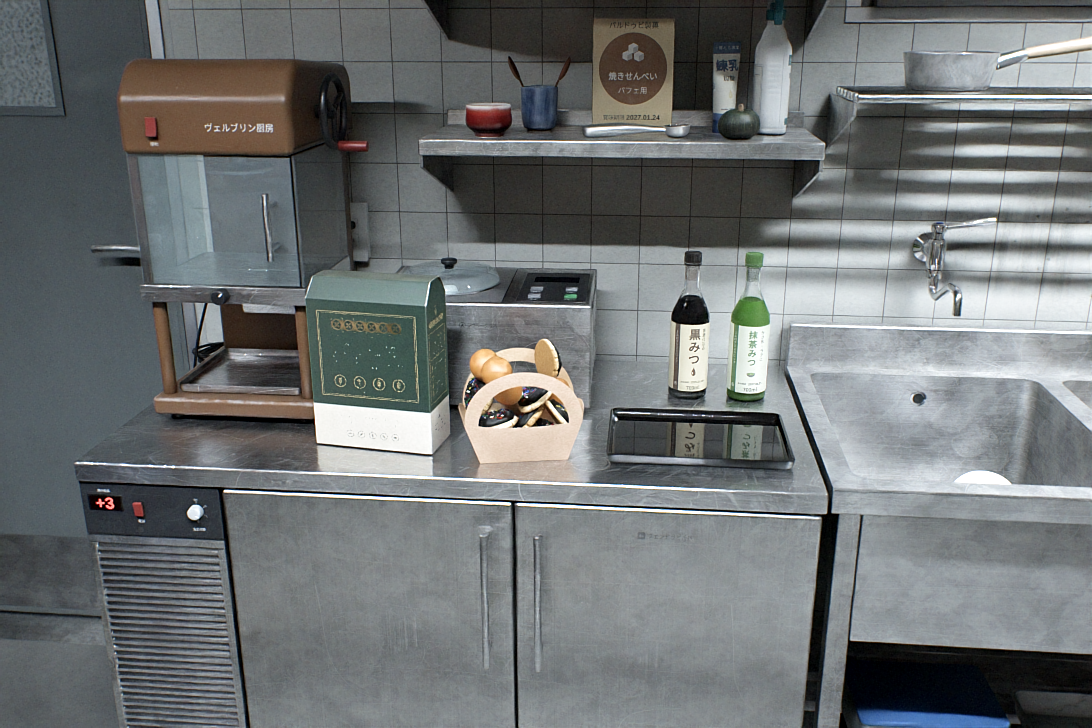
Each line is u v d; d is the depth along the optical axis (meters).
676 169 1.996
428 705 1.701
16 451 2.468
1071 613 1.569
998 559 1.552
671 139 1.740
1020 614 1.578
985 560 1.555
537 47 1.949
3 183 2.248
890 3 1.836
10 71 2.180
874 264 2.016
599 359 2.140
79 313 2.331
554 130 1.888
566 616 1.617
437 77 1.987
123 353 2.352
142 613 1.710
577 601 1.606
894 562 1.572
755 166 1.978
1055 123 1.896
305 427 1.756
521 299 1.778
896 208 1.976
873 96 1.673
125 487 1.632
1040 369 2.011
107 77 2.147
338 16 1.969
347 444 1.671
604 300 2.097
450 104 2.001
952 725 1.785
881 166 1.954
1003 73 1.878
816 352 2.047
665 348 2.117
